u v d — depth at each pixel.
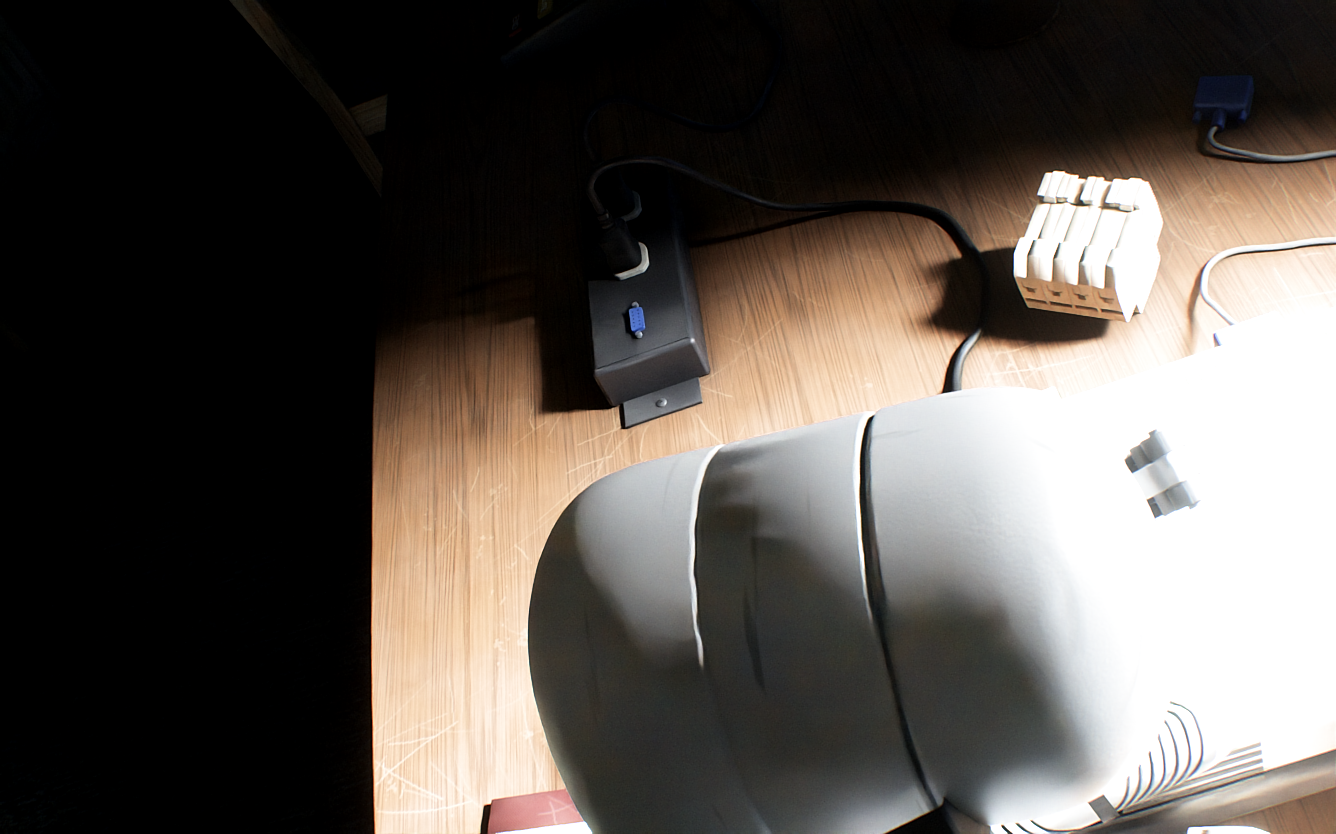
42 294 3.154
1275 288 0.899
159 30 3.969
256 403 2.543
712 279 1.117
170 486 2.474
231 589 2.228
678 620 0.212
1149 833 0.662
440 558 1.021
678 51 1.366
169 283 2.958
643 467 0.240
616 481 0.238
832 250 1.087
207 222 3.074
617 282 1.095
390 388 1.178
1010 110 1.120
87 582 2.380
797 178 1.163
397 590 1.015
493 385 1.130
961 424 0.213
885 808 0.211
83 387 2.812
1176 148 1.020
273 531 2.285
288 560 2.224
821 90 1.234
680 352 1.026
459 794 0.874
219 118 3.409
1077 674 0.195
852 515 0.208
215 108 3.458
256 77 3.487
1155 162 1.019
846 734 0.204
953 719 0.199
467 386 1.141
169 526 2.398
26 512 2.593
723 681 0.209
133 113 3.639
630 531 0.224
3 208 3.289
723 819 0.217
